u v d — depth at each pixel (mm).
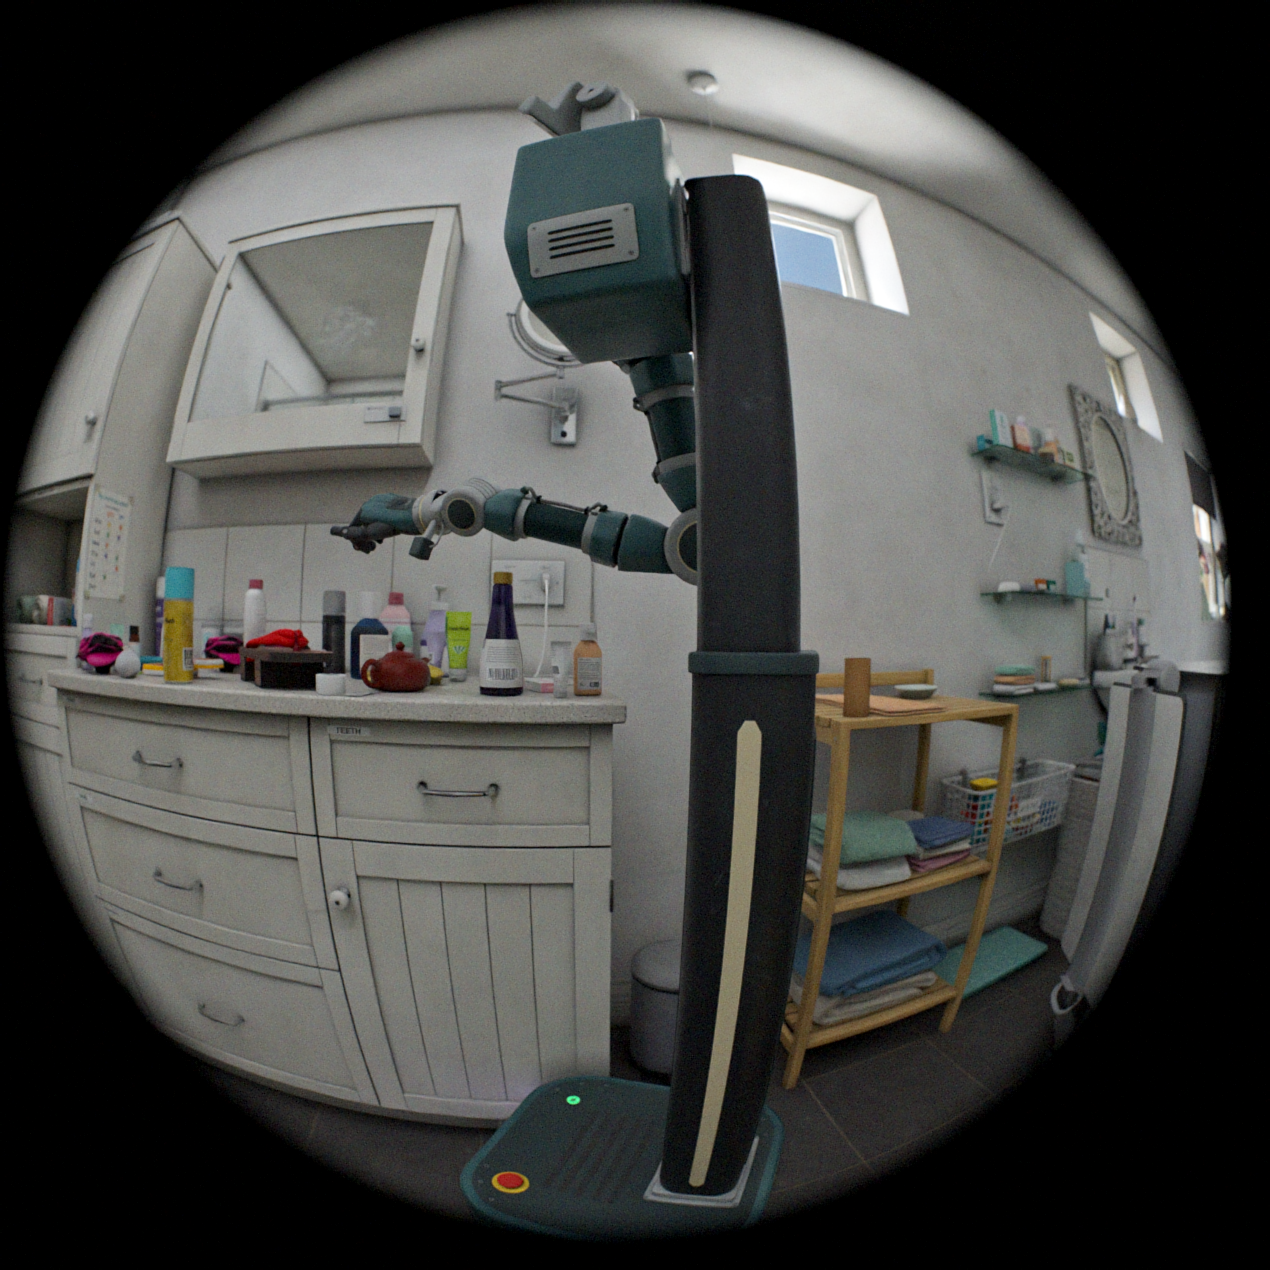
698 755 458
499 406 1210
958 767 1365
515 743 762
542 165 458
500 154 1218
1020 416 1371
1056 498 1456
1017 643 1407
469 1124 771
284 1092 710
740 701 440
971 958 964
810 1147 680
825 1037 911
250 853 702
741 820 436
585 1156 528
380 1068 708
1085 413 1472
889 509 1344
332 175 1144
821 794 1299
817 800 1297
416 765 747
